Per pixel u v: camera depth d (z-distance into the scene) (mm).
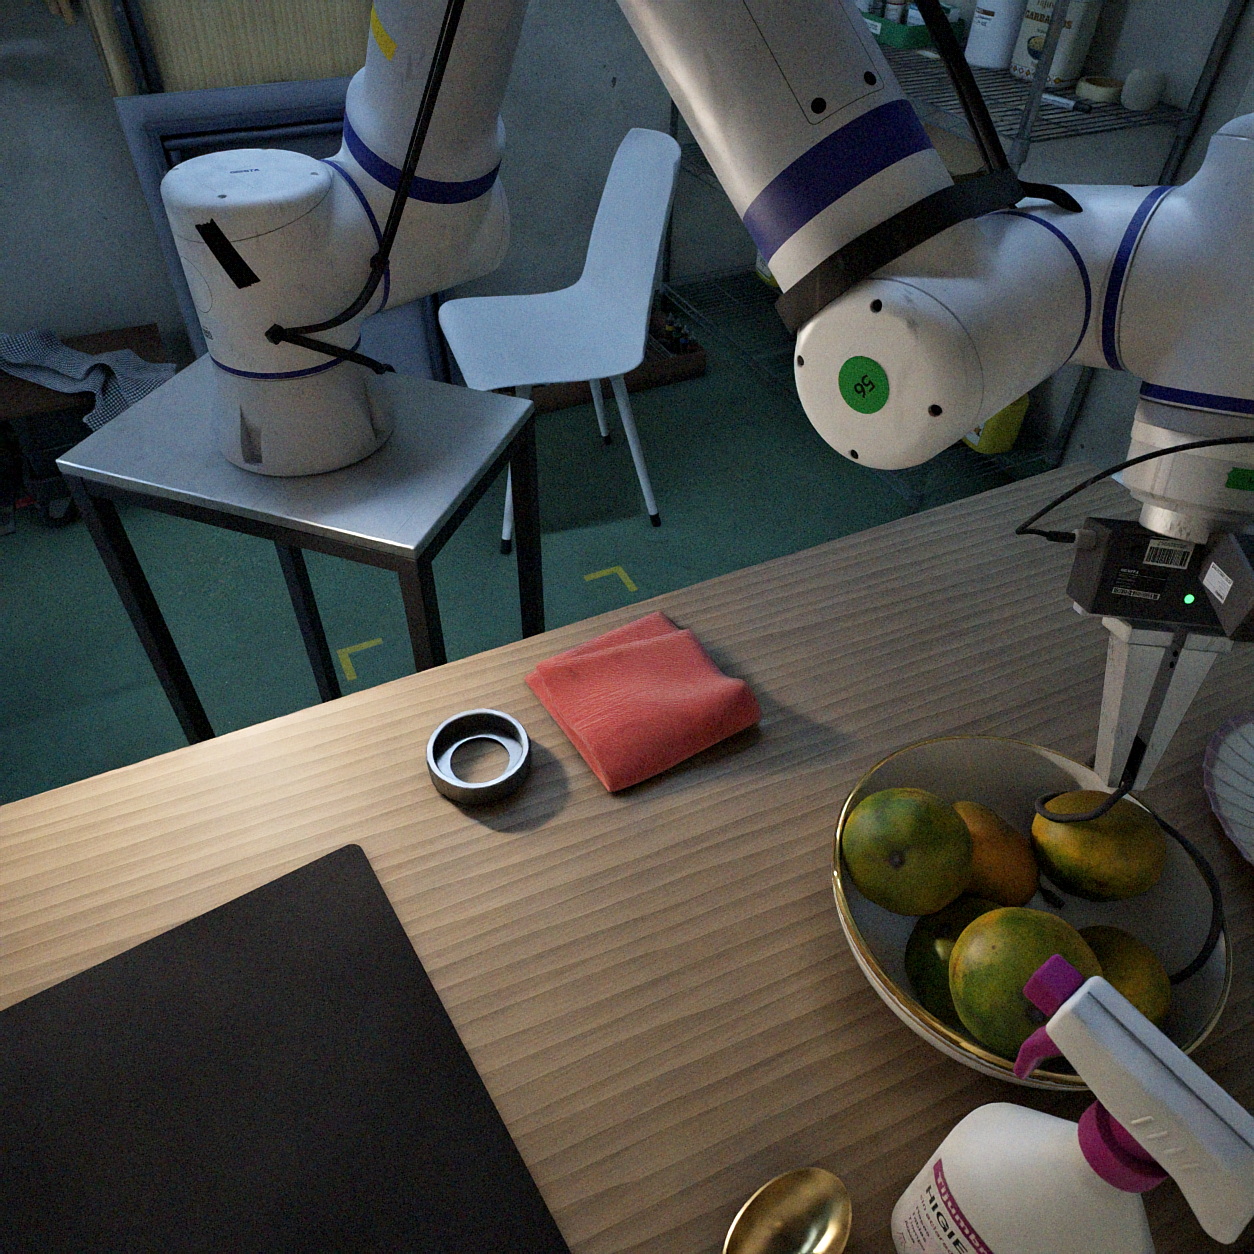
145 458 1033
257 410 982
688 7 446
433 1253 504
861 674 834
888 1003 556
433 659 1046
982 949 504
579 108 2701
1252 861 676
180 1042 581
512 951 635
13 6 2016
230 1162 533
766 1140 554
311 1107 556
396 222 892
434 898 662
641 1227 520
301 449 996
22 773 1796
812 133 441
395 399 1140
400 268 976
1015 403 2318
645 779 736
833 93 438
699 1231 519
